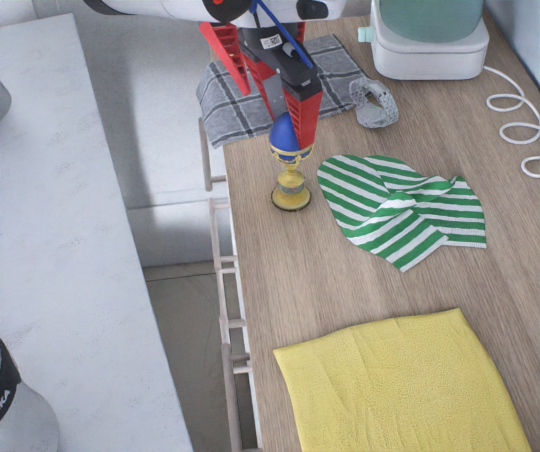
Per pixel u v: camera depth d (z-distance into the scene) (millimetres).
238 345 1693
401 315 829
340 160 1005
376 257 888
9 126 1055
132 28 1353
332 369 779
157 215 1718
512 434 719
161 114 1508
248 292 857
